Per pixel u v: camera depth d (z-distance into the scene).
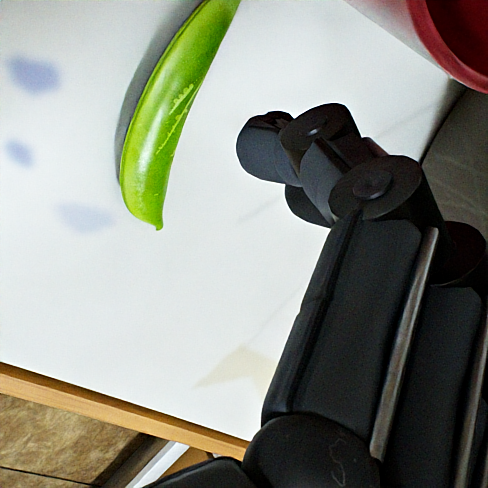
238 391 0.312
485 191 0.248
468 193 0.254
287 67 0.225
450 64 0.117
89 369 0.265
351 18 0.225
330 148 0.109
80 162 0.213
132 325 0.261
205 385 0.299
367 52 0.235
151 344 0.271
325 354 0.081
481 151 0.251
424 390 0.095
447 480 0.089
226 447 0.331
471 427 0.093
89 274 0.239
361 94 0.244
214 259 0.260
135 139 0.205
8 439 1.605
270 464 0.072
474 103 0.257
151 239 0.242
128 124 0.213
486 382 0.113
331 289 0.086
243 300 0.279
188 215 0.242
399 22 0.115
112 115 0.209
